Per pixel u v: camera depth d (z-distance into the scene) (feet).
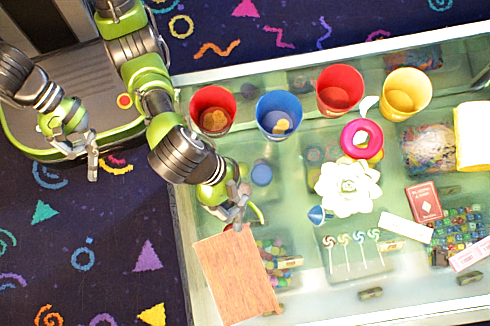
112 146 7.422
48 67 7.174
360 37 8.077
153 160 3.665
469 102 4.536
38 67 4.167
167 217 7.724
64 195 7.787
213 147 3.862
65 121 4.231
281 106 4.719
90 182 7.810
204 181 3.867
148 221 7.719
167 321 7.517
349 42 8.068
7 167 7.855
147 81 4.188
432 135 4.757
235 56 8.059
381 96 4.578
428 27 8.085
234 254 4.491
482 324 7.469
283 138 4.581
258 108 4.529
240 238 4.507
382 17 8.117
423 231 4.611
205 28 8.126
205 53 8.071
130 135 7.265
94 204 7.764
